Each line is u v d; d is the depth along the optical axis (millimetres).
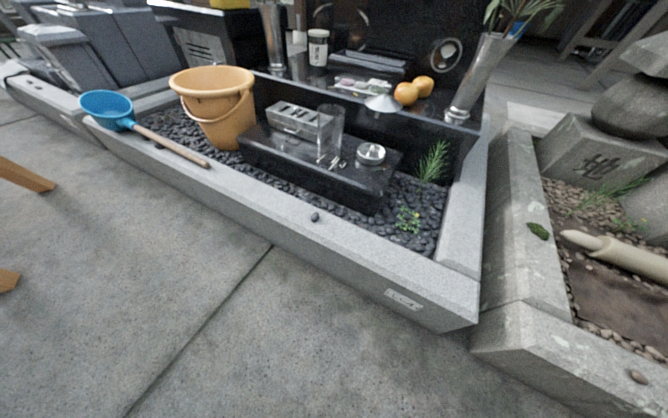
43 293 483
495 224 585
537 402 402
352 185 475
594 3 2247
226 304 488
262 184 533
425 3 546
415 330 473
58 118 868
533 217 507
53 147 841
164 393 383
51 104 770
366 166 509
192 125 769
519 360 366
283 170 569
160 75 1023
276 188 575
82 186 710
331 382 406
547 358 324
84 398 373
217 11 583
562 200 606
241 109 585
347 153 541
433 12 550
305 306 495
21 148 826
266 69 689
